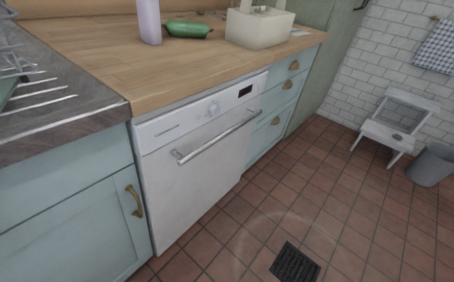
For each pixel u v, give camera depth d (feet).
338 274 3.676
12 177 1.241
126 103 1.454
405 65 5.722
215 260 3.557
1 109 1.226
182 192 2.740
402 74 5.838
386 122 6.389
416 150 6.412
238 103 2.687
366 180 5.478
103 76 1.657
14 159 1.129
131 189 1.987
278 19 2.702
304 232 4.154
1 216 1.298
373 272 3.787
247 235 3.945
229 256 3.633
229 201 4.434
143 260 2.974
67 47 1.953
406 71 5.763
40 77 1.564
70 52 1.885
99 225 2.008
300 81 4.509
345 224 4.422
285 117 5.000
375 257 3.994
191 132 2.236
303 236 4.090
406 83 5.870
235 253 3.682
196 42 2.592
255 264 3.598
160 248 3.066
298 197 4.765
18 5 2.239
